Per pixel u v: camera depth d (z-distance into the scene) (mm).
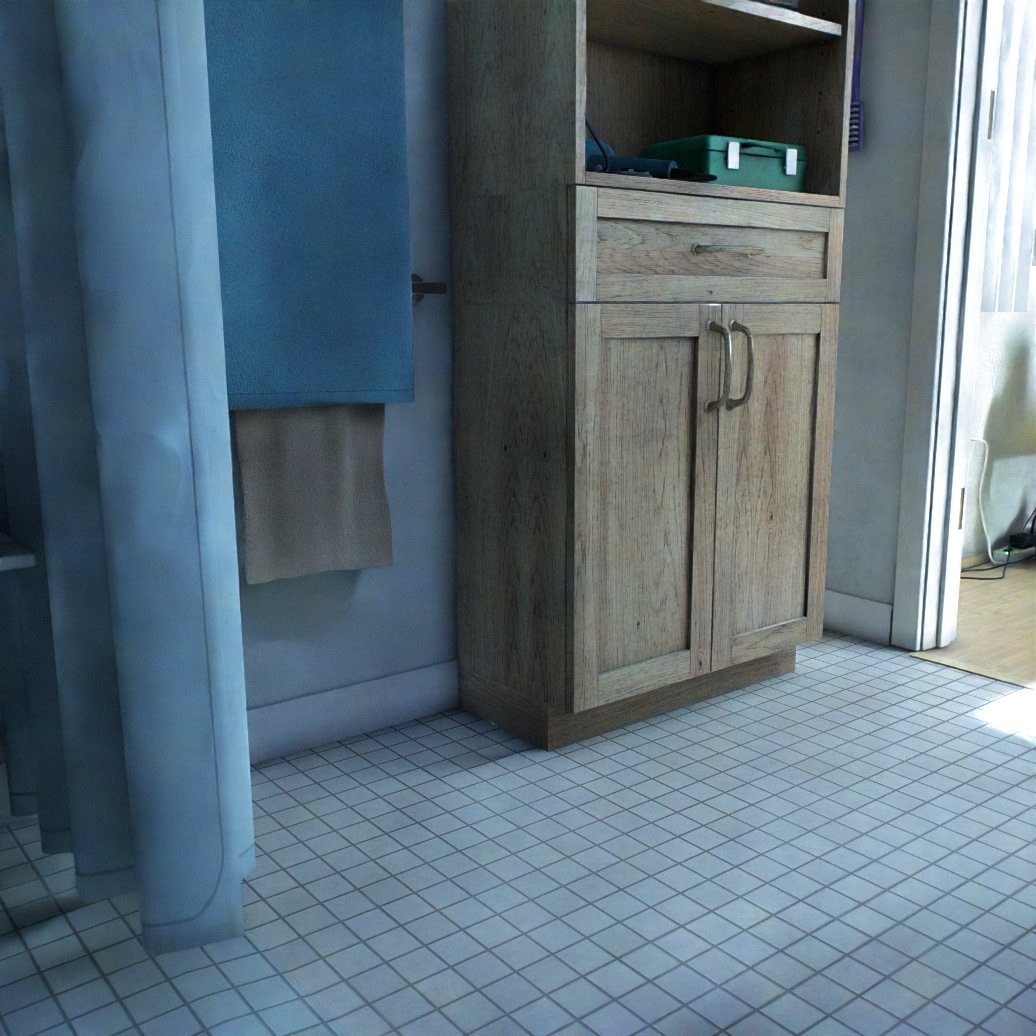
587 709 1736
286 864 1355
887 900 1267
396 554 1777
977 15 1964
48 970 1125
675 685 1861
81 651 1065
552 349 1567
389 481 1747
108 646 1074
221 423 1066
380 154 1529
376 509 1649
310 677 1710
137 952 1153
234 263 1425
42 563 1147
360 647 1760
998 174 2564
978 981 1114
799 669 2081
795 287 1809
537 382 1604
